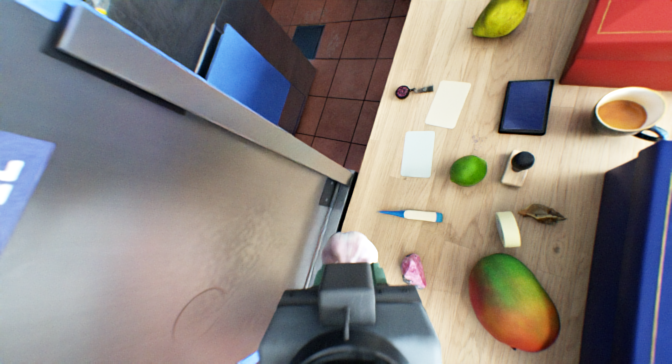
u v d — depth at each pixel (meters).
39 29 0.169
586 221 0.389
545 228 0.407
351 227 0.546
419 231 0.485
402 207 0.509
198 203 0.287
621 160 0.389
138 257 0.247
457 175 0.433
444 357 0.426
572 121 0.424
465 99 0.504
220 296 0.349
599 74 0.396
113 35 0.184
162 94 0.216
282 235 0.441
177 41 1.083
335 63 1.824
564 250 0.392
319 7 2.022
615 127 0.379
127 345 0.260
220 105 0.261
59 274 0.203
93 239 0.215
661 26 0.320
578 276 0.380
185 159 0.263
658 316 0.259
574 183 0.405
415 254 0.469
